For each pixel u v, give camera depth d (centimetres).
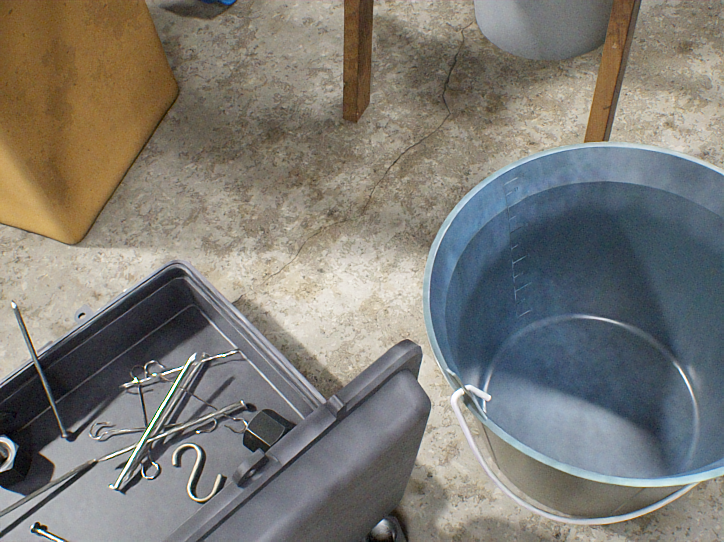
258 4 129.7
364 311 99.4
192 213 109.4
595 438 88.1
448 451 89.4
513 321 93.3
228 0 129.6
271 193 110.0
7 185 101.1
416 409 50.0
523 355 93.8
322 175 110.8
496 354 93.9
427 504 86.7
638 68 115.7
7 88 89.2
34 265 107.4
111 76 105.3
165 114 119.2
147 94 113.8
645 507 76.8
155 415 93.8
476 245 80.2
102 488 89.8
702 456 82.4
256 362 94.4
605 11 112.6
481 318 87.4
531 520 84.9
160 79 115.4
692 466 83.7
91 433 92.6
